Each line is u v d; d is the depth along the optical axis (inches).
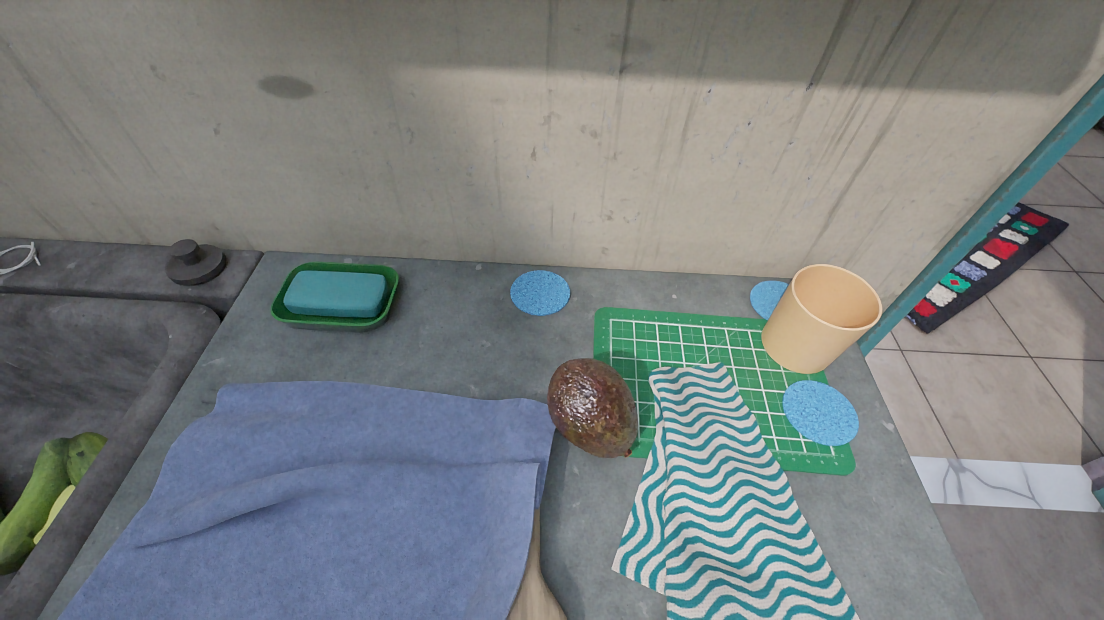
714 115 16.79
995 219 19.19
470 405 17.48
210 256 21.64
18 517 20.14
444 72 16.01
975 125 16.63
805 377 18.93
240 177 19.65
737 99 16.31
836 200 19.33
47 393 24.49
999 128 16.67
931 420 51.26
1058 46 14.60
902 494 16.16
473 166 18.79
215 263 21.41
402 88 16.48
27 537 19.78
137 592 13.43
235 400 17.34
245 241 22.50
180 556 14.03
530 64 15.70
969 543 43.36
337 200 20.37
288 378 18.30
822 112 16.54
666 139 17.57
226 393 17.40
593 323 20.49
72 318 20.12
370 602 13.44
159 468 15.95
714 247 21.59
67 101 17.44
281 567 13.93
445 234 21.65
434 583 13.79
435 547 14.41
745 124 17.00
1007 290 64.18
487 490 15.12
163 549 14.14
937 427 50.75
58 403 25.25
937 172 18.12
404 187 19.72
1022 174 17.62
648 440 17.01
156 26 15.24
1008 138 16.93
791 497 15.87
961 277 64.71
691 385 18.39
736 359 19.38
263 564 13.96
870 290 17.51
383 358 19.02
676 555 14.08
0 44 15.97
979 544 43.33
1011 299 63.13
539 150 18.13
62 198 21.02
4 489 22.96
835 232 20.60
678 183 19.04
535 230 21.24
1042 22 14.13
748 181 18.83
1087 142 89.83
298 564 13.99
